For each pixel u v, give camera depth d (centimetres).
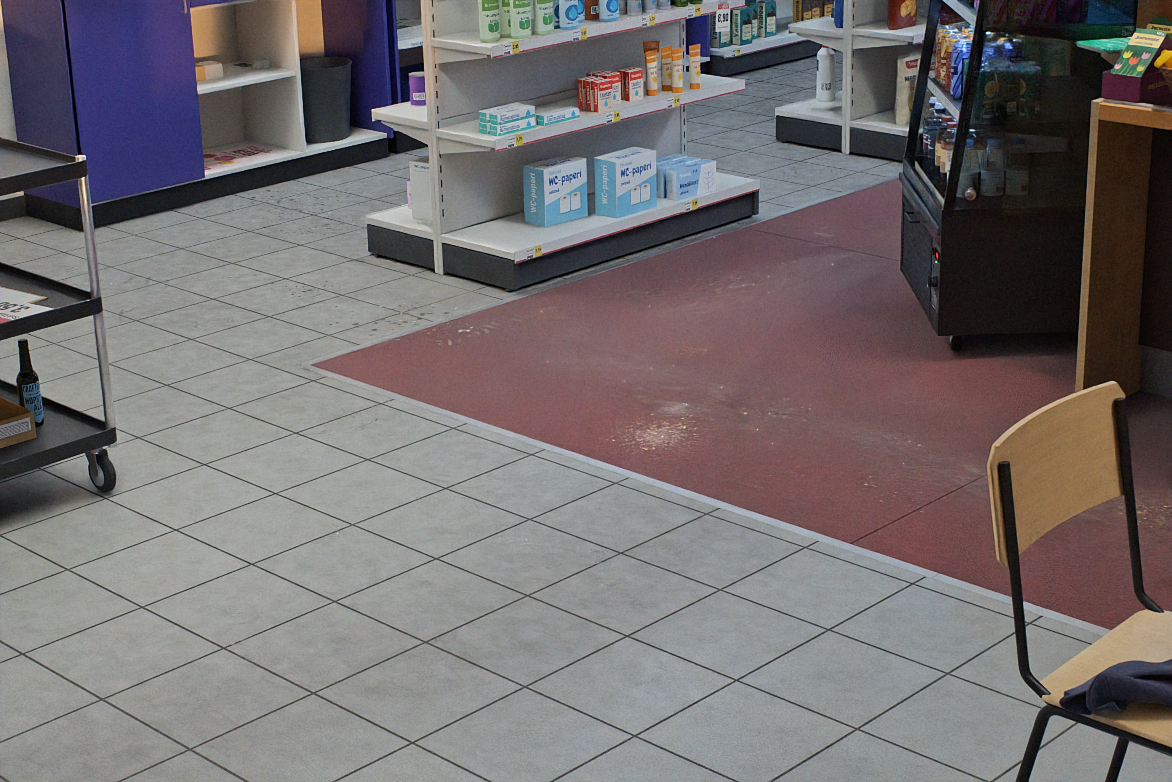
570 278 677.1
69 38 728.2
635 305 647.1
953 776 369.8
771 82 983.6
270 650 425.2
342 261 704.7
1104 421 323.7
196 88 772.3
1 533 487.4
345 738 389.2
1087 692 294.4
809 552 464.6
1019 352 593.5
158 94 760.5
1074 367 579.8
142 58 752.1
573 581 453.3
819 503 491.4
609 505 493.7
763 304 644.5
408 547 473.3
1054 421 314.8
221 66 798.8
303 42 854.1
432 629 432.5
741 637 425.0
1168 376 552.7
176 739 390.5
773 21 1022.0
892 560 458.8
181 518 493.2
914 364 586.0
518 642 425.6
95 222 757.5
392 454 529.8
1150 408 546.7
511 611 439.7
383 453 530.6
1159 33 512.9
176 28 759.9
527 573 458.0
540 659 418.1
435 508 494.9
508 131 658.0
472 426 547.8
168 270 700.1
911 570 453.5
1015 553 301.8
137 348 619.4
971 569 453.5
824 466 513.8
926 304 605.1
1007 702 395.4
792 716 392.6
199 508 498.8
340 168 837.0
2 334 475.7
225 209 778.0
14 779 377.7
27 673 418.1
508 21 654.4
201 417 560.1
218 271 697.2
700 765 376.1
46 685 412.9
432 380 584.1
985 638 421.5
